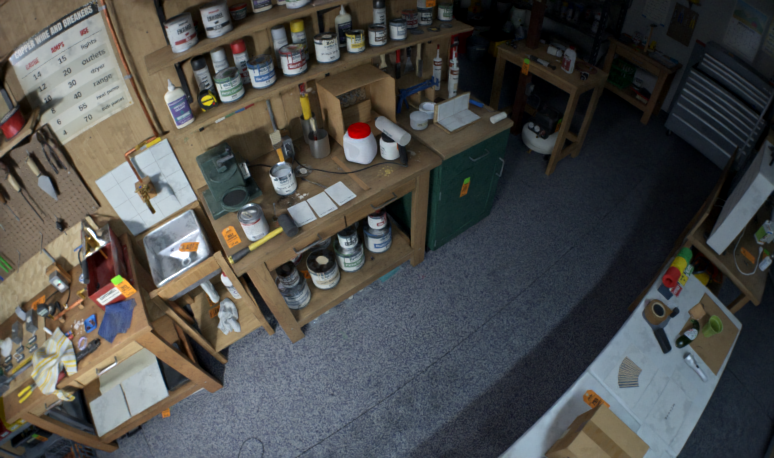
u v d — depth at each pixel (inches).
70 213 49.14
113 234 56.25
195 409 73.43
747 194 47.03
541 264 98.34
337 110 66.85
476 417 74.09
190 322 86.23
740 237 60.58
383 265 89.35
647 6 123.90
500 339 85.38
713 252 58.60
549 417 47.20
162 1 40.44
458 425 73.14
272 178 62.09
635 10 130.40
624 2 128.84
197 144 61.56
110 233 54.75
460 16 211.46
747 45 92.26
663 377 48.93
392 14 68.85
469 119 78.53
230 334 78.67
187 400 74.60
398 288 94.47
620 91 146.40
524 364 81.22
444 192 81.79
